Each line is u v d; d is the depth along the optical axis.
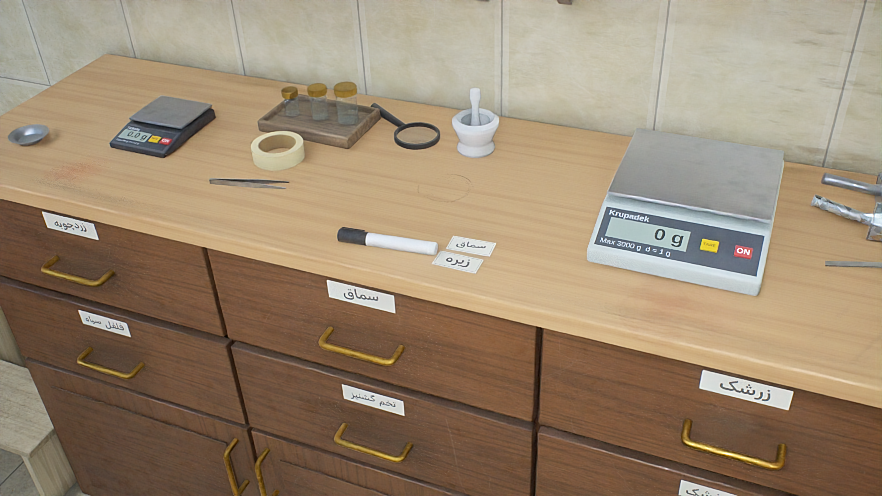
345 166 1.324
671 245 1.073
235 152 1.370
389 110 1.467
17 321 1.553
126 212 1.242
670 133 1.243
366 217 1.210
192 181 1.304
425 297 1.100
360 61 1.491
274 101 1.509
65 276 1.346
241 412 1.440
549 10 1.307
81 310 1.452
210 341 1.362
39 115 1.498
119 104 1.521
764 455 1.051
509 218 1.196
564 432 1.185
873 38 1.155
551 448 1.193
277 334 1.284
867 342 0.974
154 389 1.504
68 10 1.686
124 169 1.340
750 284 1.029
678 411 1.065
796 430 1.011
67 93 1.564
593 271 1.094
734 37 1.224
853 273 1.073
